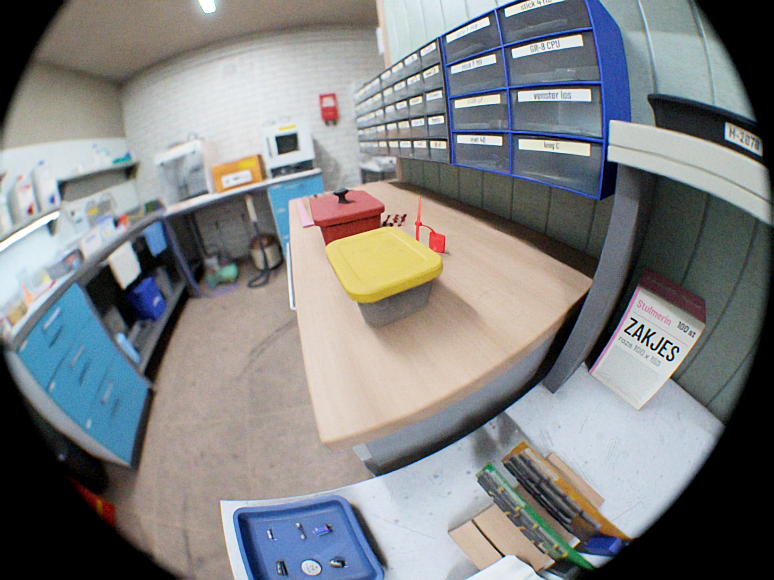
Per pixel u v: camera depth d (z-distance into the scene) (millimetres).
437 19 468
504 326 223
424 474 173
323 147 2375
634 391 145
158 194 1811
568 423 175
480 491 138
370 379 191
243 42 1624
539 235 399
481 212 543
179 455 528
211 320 1521
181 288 1612
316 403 169
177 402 814
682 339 92
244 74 1778
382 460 200
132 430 452
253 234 2174
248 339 1351
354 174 2605
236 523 87
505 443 185
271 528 100
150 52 1020
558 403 207
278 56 1833
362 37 2000
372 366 204
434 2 442
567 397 209
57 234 539
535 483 95
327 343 236
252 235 2405
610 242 146
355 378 193
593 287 169
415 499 145
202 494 392
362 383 187
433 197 698
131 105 1314
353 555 82
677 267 148
